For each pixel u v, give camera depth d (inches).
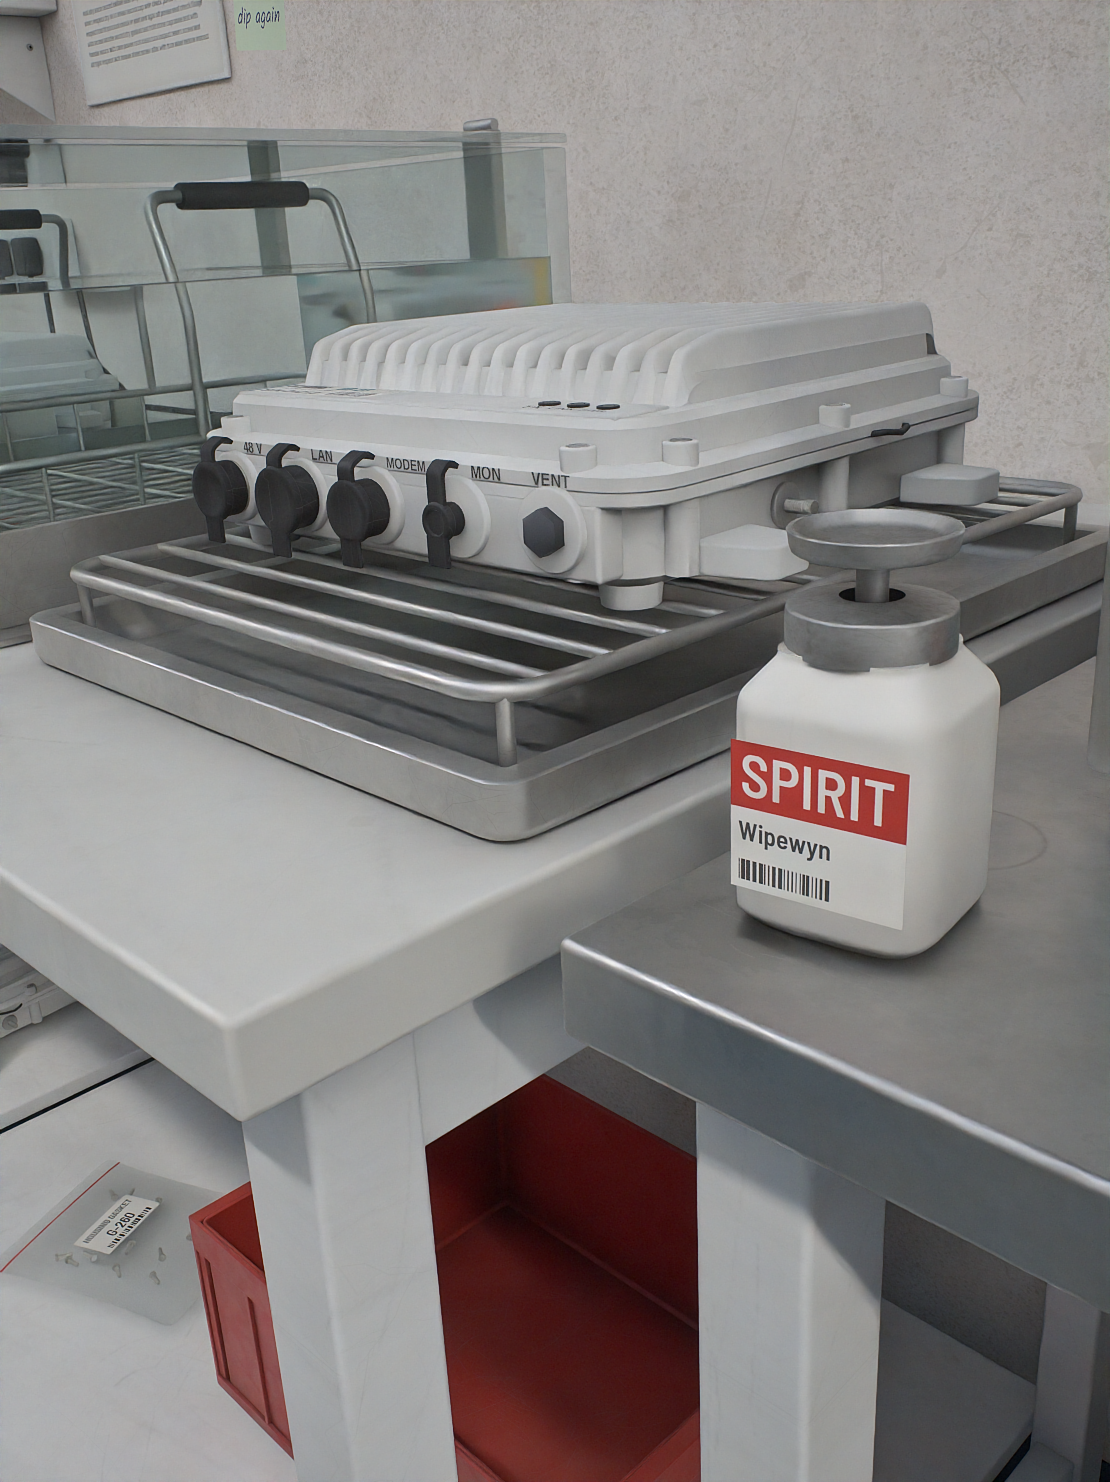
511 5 42.13
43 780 18.63
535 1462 38.07
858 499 22.05
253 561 29.27
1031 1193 10.42
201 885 15.32
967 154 33.24
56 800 17.93
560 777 15.97
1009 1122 10.67
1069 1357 37.62
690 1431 31.30
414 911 14.49
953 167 33.59
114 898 15.12
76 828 17.02
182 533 27.92
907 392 22.54
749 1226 14.74
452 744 18.86
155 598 21.11
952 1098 10.99
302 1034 13.25
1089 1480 39.27
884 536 12.96
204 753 19.33
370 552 28.35
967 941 13.34
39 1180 51.42
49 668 23.69
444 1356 17.17
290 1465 38.88
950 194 33.84
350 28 47.59
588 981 13.61
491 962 14.96
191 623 25.53
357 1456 16.42
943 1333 42.31
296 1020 13.16
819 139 35.96
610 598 18.77
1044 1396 38.67
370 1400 16.34
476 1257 45.82
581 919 15.90
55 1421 40.75
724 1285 15.34
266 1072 13.04
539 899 15.29
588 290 43.20
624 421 17.90
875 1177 11.55
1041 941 13.27
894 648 12.28
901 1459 38.10
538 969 17.07
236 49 52.47
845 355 21.76
